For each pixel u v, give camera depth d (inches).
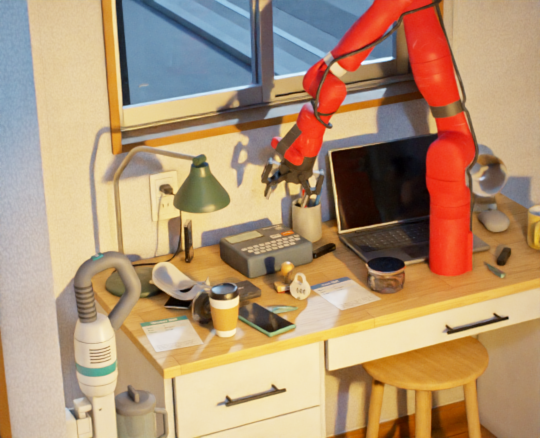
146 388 130.29
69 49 134.86
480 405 167.27
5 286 98.97
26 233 98.36
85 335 108.86
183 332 129.87
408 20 133.84
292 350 129.06
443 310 134.20
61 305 142.97
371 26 131.55
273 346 127.70
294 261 141.18
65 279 142.24
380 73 155.07
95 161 139.55
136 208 142.95
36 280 99.78
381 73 155.12
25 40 94.02
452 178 135.05
